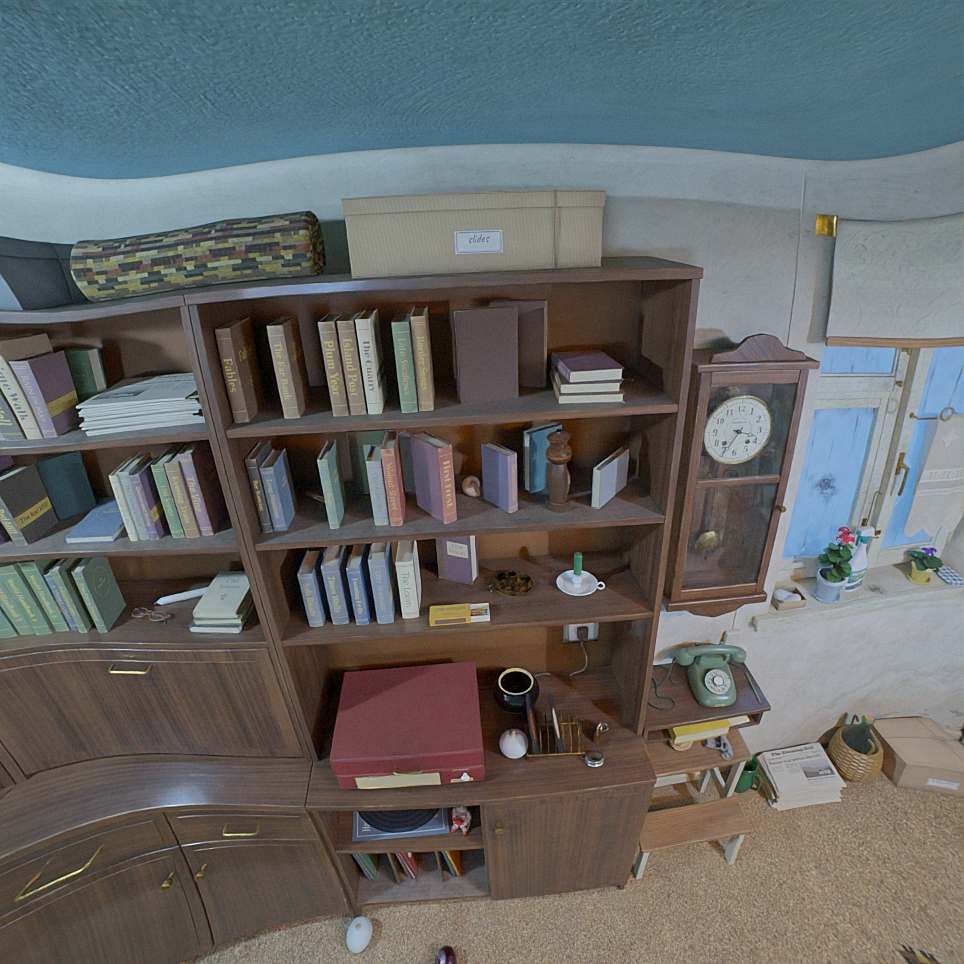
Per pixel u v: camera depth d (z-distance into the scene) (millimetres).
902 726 2212
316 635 1380
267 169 1186
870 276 1344
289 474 1339
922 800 2115
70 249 1092
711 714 1728
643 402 1193
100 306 980
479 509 1352
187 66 464
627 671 1694
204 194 1196
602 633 1831
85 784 1472
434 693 1612
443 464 1229
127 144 780
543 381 1315
